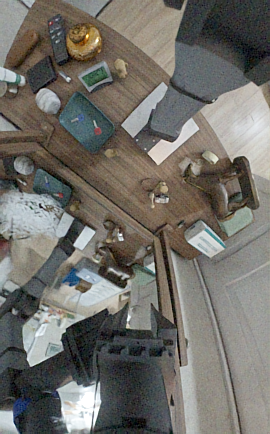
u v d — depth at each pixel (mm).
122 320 123
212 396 175
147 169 416
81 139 357
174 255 662
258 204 322
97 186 467
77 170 431
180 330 230
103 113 315
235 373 263
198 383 199
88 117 319
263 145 907
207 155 330
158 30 469
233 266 625
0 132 189
